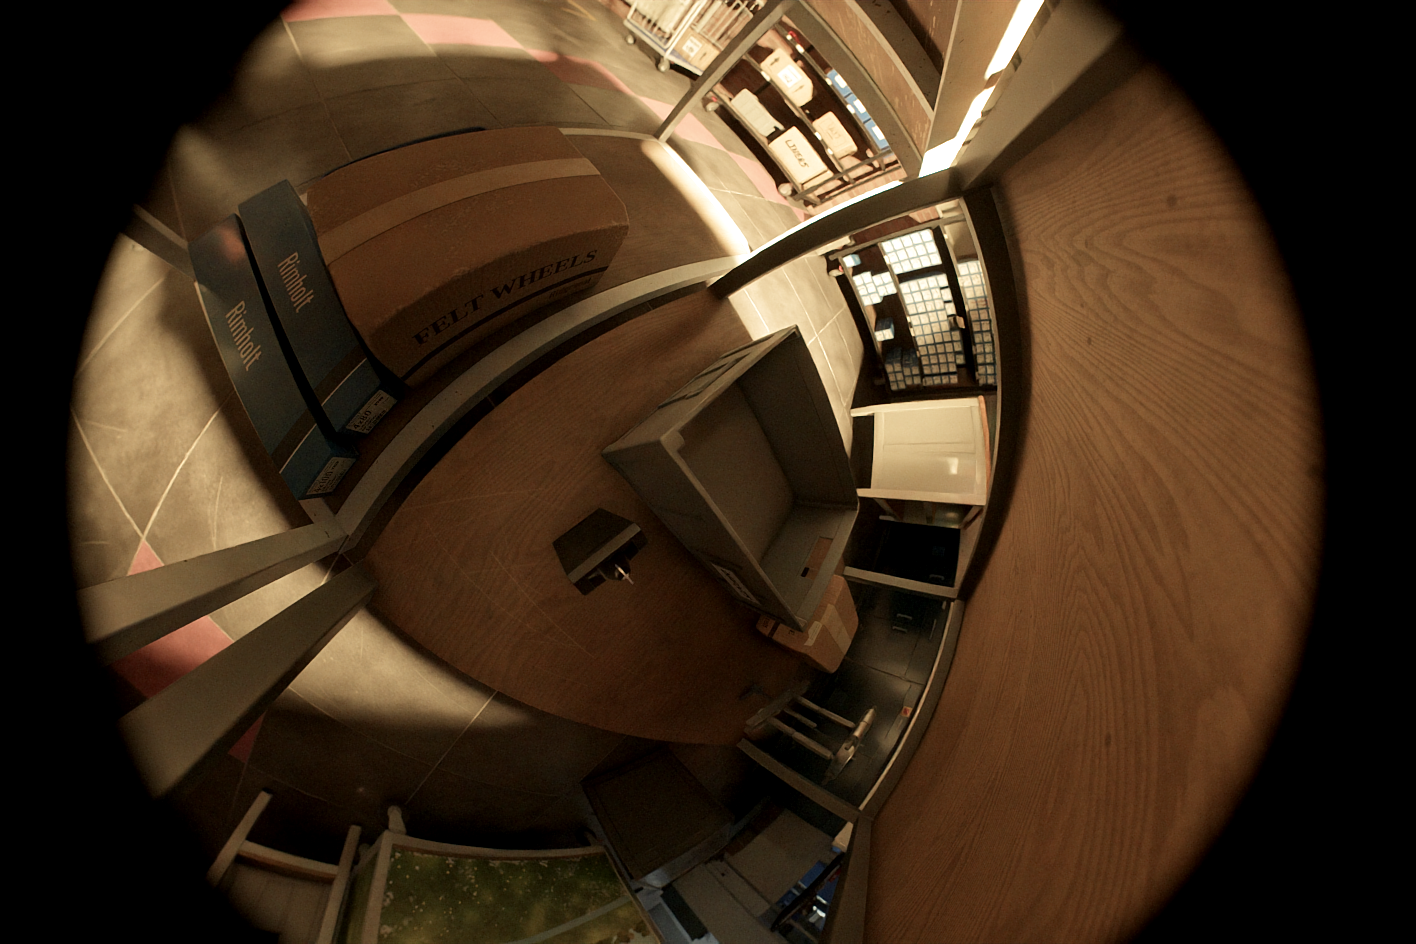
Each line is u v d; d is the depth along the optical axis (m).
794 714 0.462
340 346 0.085
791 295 1.081
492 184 0.100
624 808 0.408
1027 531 0.180
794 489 0.596
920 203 0.119
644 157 0.338
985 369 1.057
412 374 0.174
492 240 0.129
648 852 0.255
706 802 0.446
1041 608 0.103
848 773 0.844
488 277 0.156
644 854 0.246
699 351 0.420
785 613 0.343
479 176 0.086
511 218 0.132
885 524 2.264
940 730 0.241
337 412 0.099
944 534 1.698
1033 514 0.165
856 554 1.762
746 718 0.598
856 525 1.692
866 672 1.373
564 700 0.290
